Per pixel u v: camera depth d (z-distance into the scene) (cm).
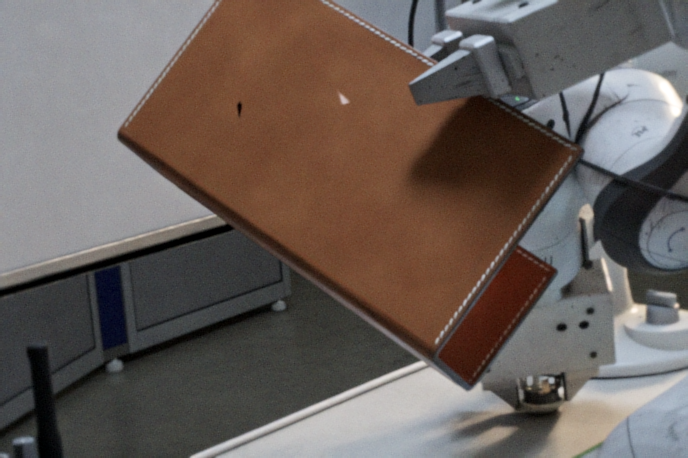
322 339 475.6
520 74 89.0
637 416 59.5
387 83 95.4
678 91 156.3
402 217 92.1
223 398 427.0
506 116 91.9
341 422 150.5
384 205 92.8
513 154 91.0
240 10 101.0
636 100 130.4
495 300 95.3
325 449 143.6
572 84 89.4
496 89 90.4
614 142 127.8
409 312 90.0
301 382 435.3
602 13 89.1
